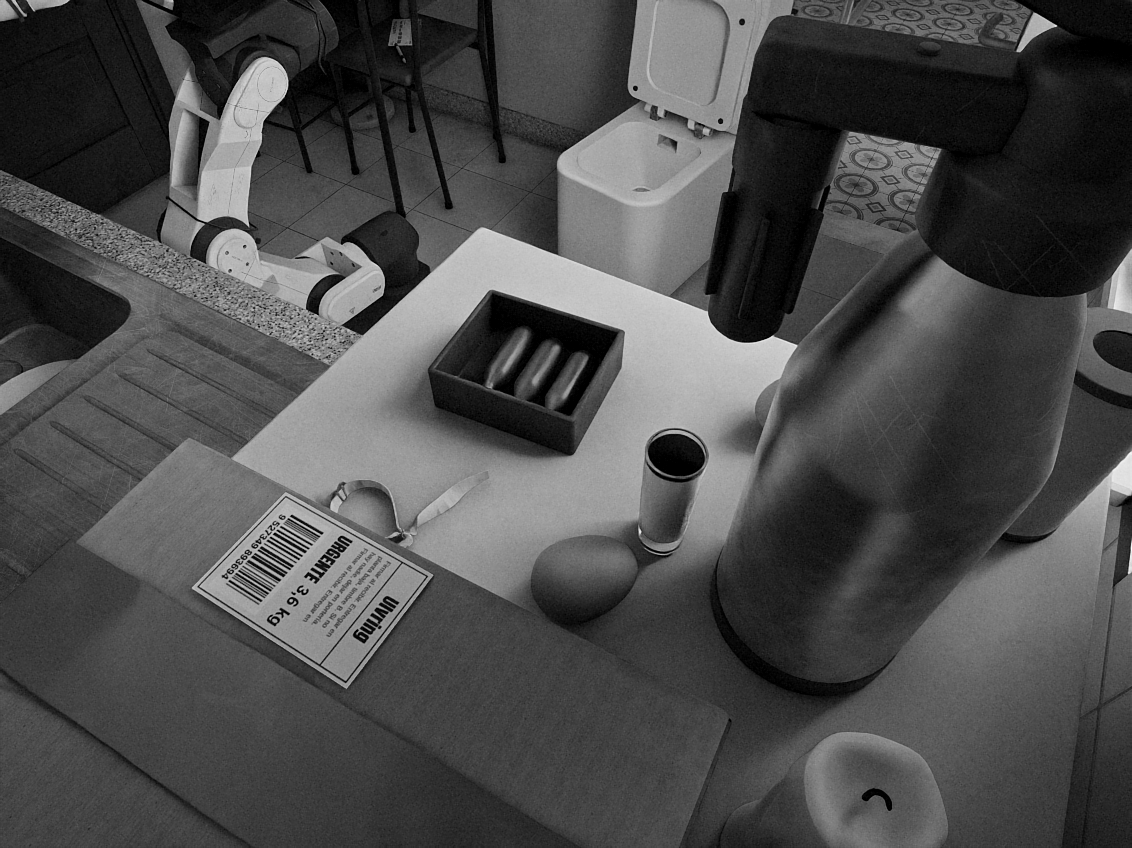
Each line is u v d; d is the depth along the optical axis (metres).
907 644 0.388
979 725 0.362
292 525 0.302
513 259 0.584
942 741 0.357
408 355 0.517
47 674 0.262
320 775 0.242
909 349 0.223
